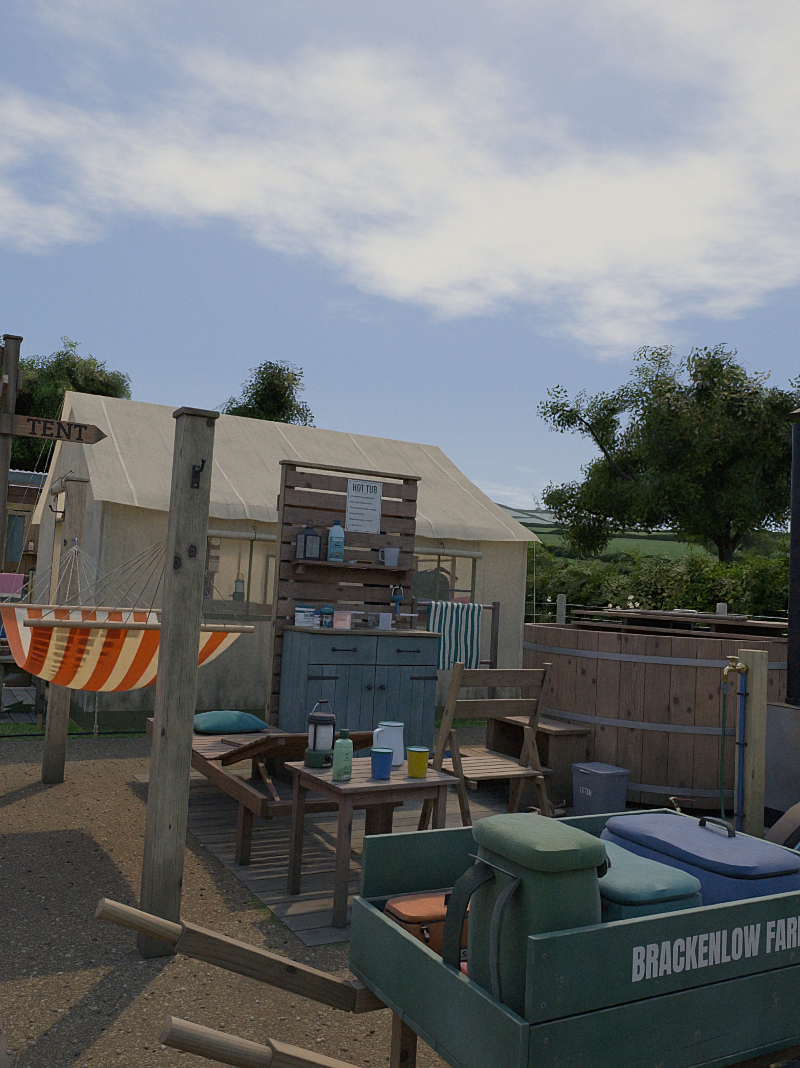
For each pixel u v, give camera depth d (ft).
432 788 10.171
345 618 16.463
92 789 15.030
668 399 100.923
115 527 20.904
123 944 8.758
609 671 16.046
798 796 14.202
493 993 4.446
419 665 17.506
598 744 16.038
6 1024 7.089
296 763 10.590
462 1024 4.553
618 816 6.460
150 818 8.654
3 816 13.077
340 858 9.486
